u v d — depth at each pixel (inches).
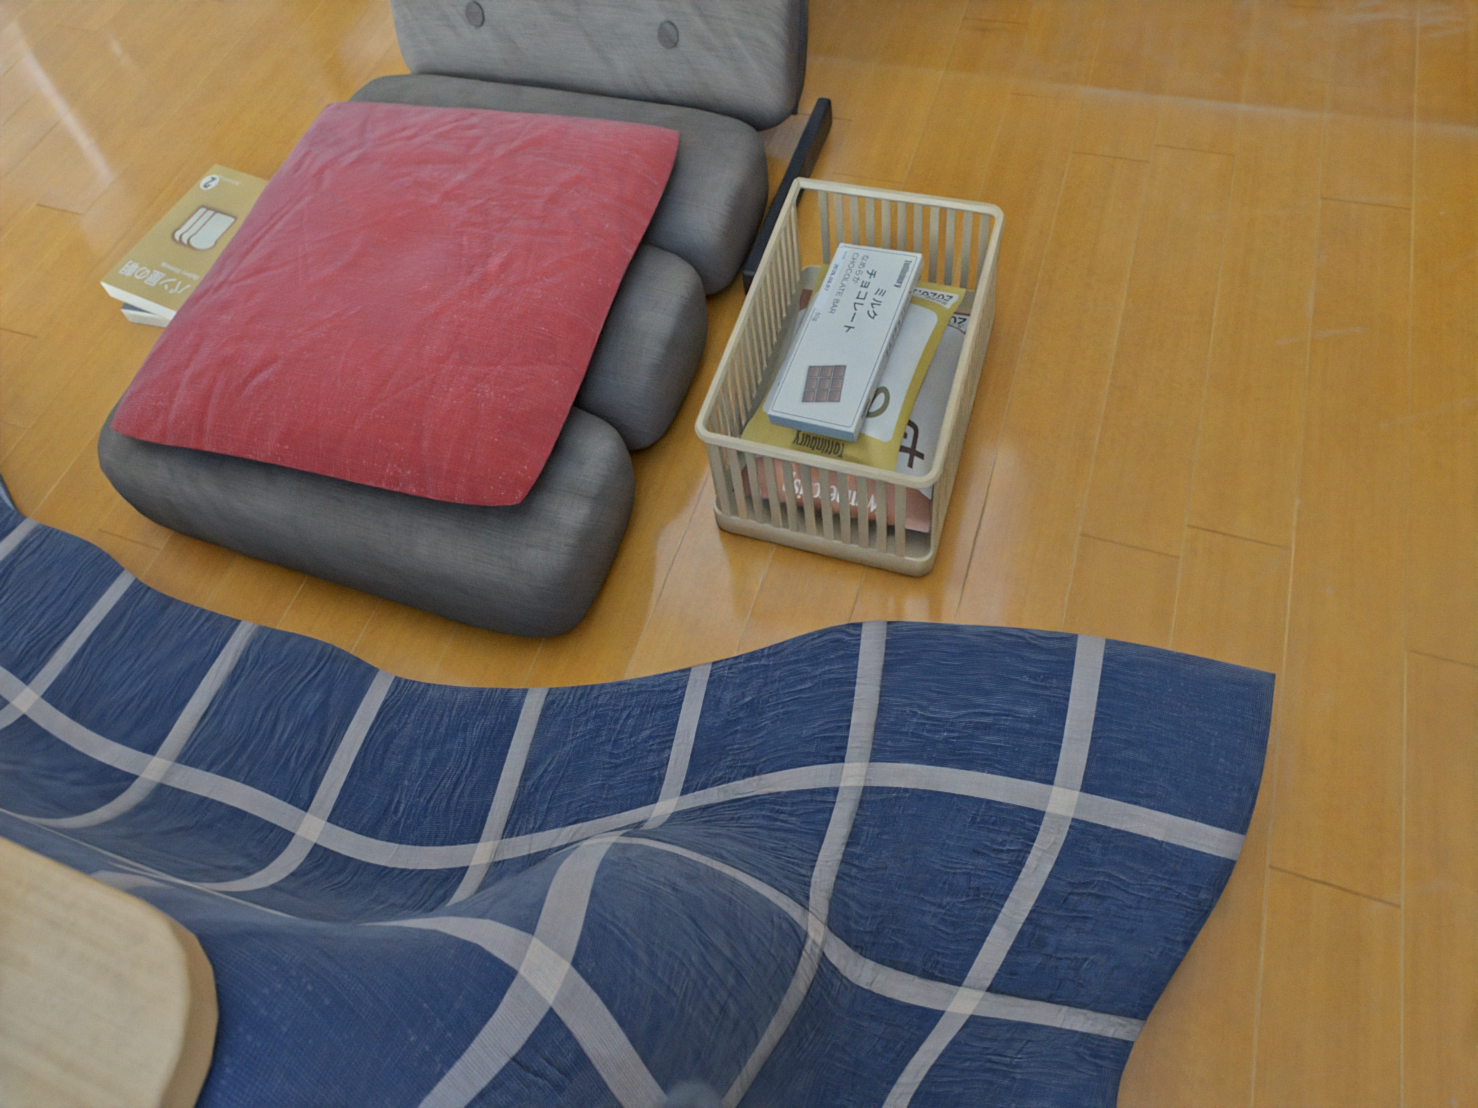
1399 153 38.30
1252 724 26.71
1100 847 25.61
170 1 56.00
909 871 25.83
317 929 14.78
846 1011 23.79
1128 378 34.58
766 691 28.97
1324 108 40.07
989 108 42.63
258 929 14.08
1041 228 38.70
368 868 27.51
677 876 21.32
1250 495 31.68
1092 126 41.26
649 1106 18.61
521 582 29.39
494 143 35.94
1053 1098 22.45
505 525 29.77
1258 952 25.13
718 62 39.49
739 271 39.57
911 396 31.75
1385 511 30.81
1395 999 24.25
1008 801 26.50
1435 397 32.65
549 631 30.80
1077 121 41.54
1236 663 28.97
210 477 32.50
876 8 47.28
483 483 29.06
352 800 28.80
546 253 32.75
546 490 30.26
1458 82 39.82
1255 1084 23.73
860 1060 23.51
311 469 30.50
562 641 32.16
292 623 33.82
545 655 31.98
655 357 33.08
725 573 32.67
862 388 30.88
